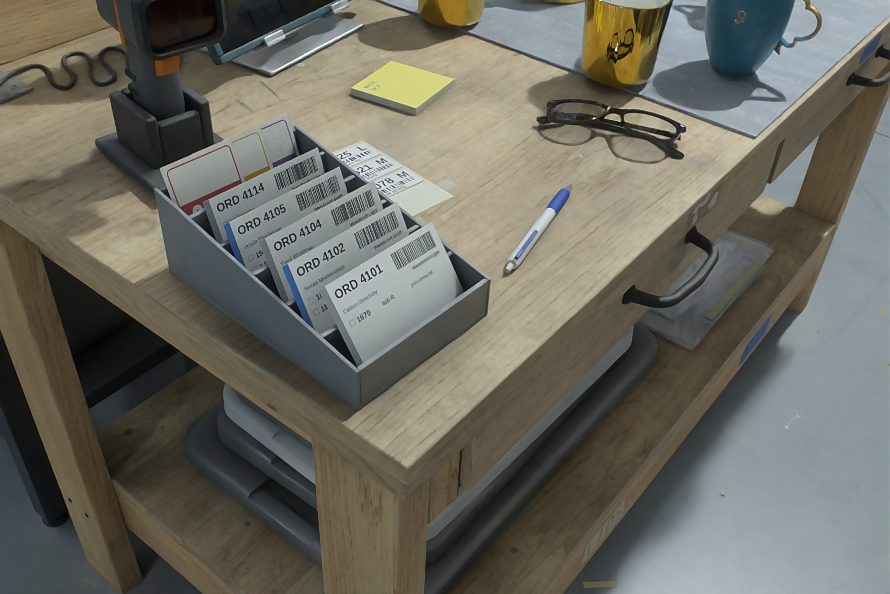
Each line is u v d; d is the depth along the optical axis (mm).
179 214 601
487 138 834
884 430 1662
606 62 894
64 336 1025
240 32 887
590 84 932
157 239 689
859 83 1203
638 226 733
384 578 716
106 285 681
